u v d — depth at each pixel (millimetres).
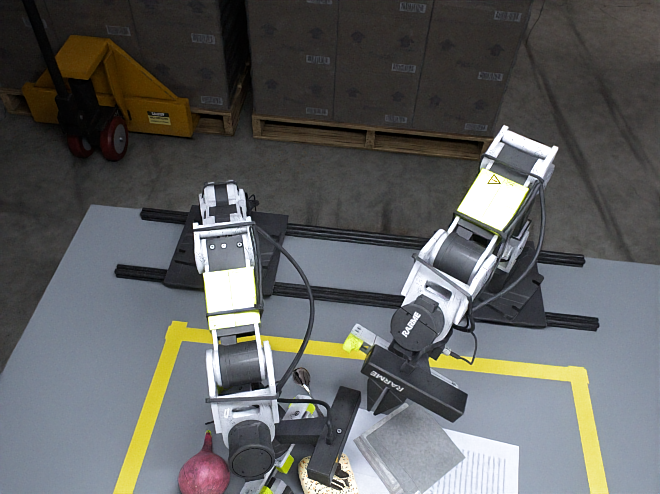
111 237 1189
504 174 767
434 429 938
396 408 973
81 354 1015
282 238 1170
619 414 981
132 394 971
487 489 892
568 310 1115
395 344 711
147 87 2330
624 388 1013
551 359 1045
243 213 1003
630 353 1059
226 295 757
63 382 980
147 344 1033
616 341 1074
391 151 2507
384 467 902
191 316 1074
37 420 936
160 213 1211
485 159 777
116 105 2331
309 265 1162
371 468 906
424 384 665
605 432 959
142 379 989
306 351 1036
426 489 887
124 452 908
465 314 747
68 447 910
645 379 1026
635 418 977
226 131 2522
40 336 1035
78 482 876
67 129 2176
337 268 1160
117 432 928
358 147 2510
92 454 904
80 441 916
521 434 952
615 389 1011
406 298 742
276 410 733
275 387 717
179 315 1074
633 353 1059
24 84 2398
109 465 894
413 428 938
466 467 913
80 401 959
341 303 1106
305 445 926
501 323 1090
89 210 1235
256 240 774
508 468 915
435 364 1029
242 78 2613
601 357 1051
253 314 754
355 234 1198
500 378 1016
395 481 889
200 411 956
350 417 746
